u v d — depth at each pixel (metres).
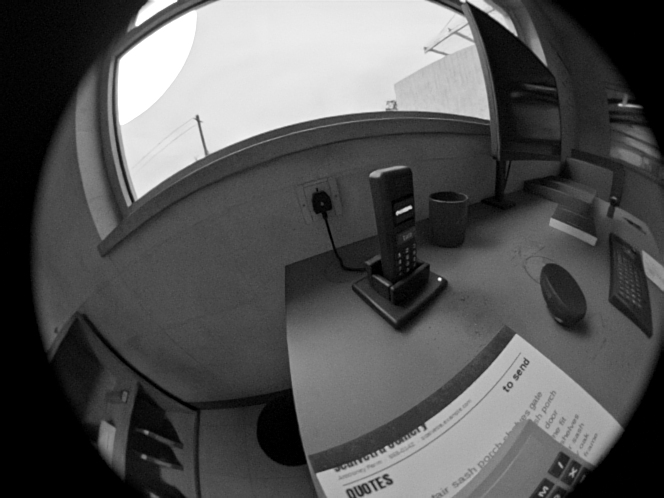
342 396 0.149
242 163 0.255
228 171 0.251
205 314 0.379
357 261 0.356
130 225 0.196
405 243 0.207
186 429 0.412
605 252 0.157
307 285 0.320
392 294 0.212
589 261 0.170
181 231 0.280
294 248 0.390
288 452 0.397
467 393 0.100
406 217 0.190
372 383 0.157
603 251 0.163
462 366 0.146
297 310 0.269
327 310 0.259
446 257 0.308
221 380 0.515
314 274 0.346
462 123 0.341
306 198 0.342
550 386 0.067
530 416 0.059
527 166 0.543
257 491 0.261
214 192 0.279
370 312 0.241
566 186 0.441
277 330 0.480
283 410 0.522
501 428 0.064
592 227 0.211
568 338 0.107
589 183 0.467
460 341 0.172
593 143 0.587
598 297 0.112
